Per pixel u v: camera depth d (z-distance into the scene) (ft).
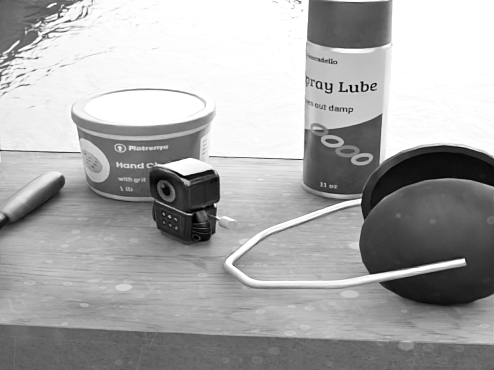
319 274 2.754
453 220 2.447
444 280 2.500
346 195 3.188
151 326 2.504
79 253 2.845
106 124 3.014
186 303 2.607
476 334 2.486
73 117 3.101
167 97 3.245
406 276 2.471
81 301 2.608
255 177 3.336
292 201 3.172
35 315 2.541
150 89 3.313
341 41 2.962
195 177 2.802
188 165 2.841
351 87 3.022
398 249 2.490
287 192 3.233
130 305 2.594
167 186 2.835
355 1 2.913
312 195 3.214
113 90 3.290
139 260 2.813
